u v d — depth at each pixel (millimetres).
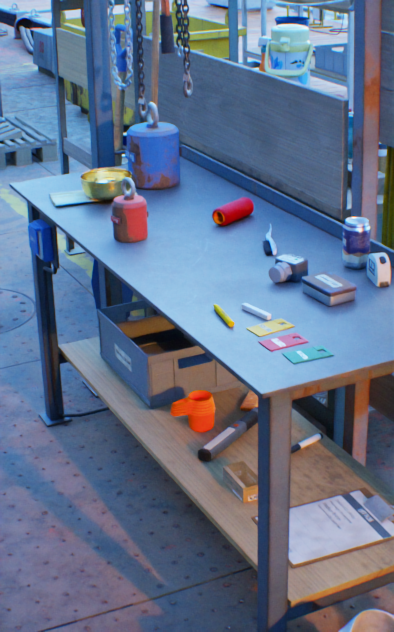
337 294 2339
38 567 2833
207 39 6997
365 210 2762
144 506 3102
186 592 2725
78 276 4814
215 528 2991
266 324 2260
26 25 11628
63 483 3226
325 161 2866
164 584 2758
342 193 2828
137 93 3951
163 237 2791
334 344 2167
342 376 2052
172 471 2793
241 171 3345
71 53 4542
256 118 3165
